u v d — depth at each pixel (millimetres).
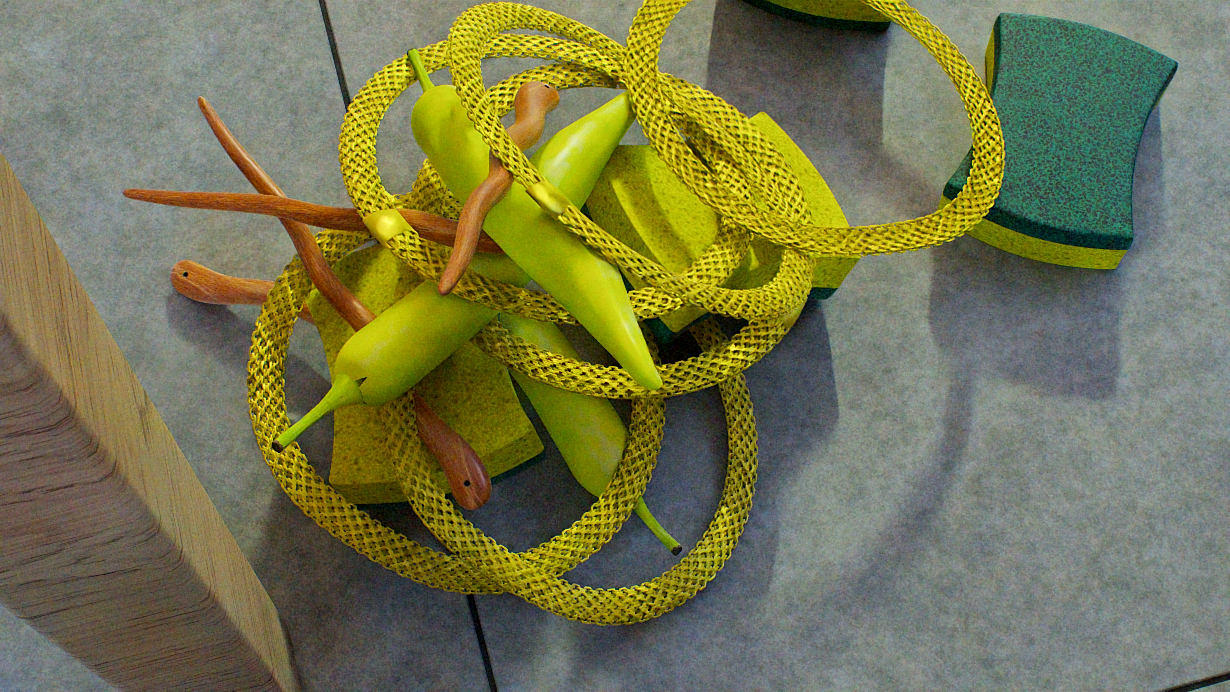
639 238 620
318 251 616
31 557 392
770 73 718
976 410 663
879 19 715
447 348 580
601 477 633
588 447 634
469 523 591
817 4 711
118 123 710
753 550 643
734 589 637
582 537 617
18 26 728
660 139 623
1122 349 672
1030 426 661
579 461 636
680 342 674
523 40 665
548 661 628
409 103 713
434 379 612
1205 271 685
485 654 630
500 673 626
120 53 723
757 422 662
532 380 647
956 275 684
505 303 573
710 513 648
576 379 596
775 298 578
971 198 650
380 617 634
